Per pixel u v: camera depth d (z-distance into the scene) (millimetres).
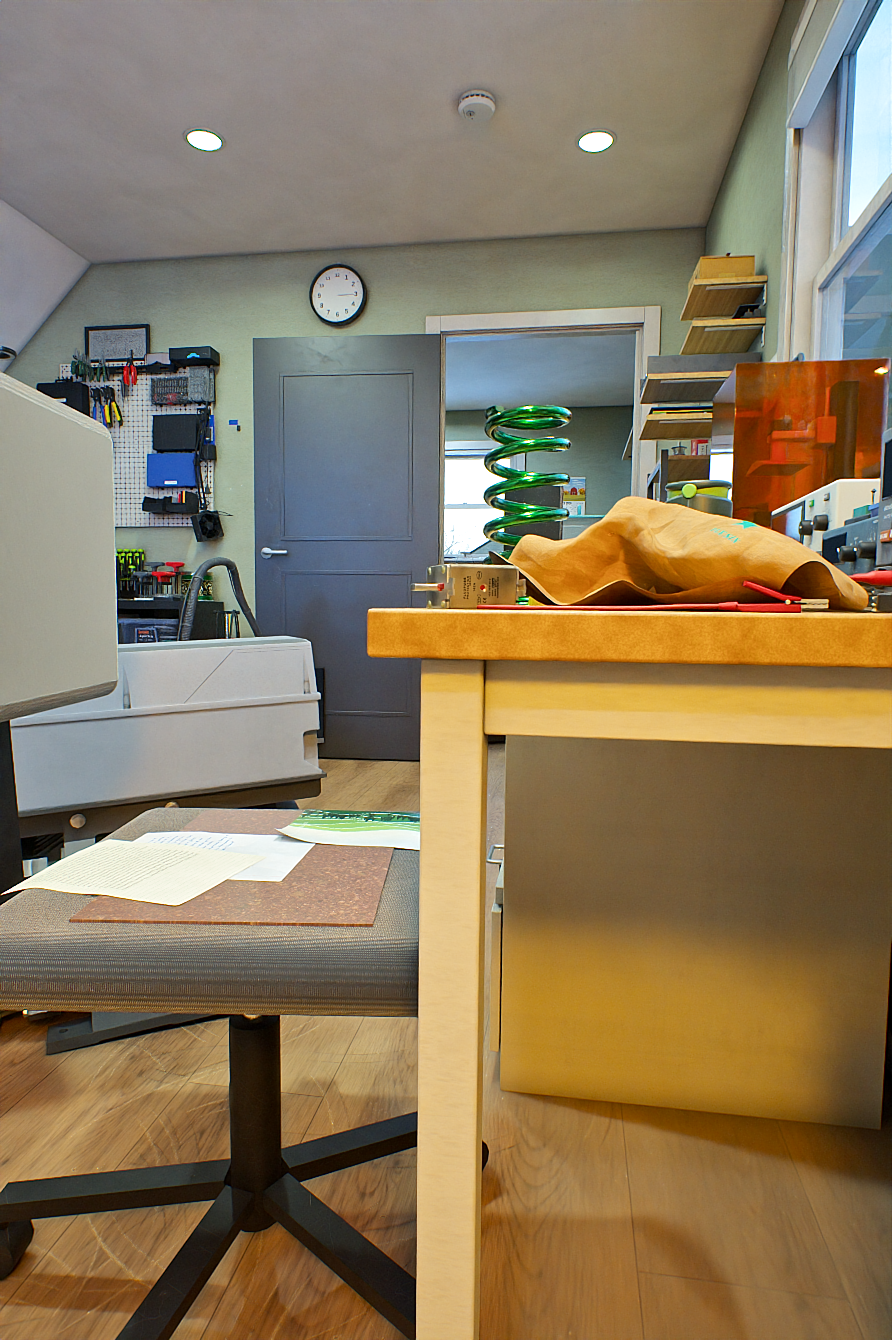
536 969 1204
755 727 479
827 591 501
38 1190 885
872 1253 925
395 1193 1012
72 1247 922
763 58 2421
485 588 517
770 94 2335
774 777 1128
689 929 1164
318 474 3753
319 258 3763
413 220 3460
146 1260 905
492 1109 1183
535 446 768
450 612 474
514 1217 974
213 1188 866
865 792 1110
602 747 1162
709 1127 1147
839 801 1117
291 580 3808
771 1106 1166
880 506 653
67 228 3568
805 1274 895
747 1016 1161
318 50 2406
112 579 997
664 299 3540
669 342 3552
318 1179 1035
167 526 3985
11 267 3610
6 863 856
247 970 626
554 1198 1006
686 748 1143
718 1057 1172
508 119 2737
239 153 2960
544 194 3231
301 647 1497
